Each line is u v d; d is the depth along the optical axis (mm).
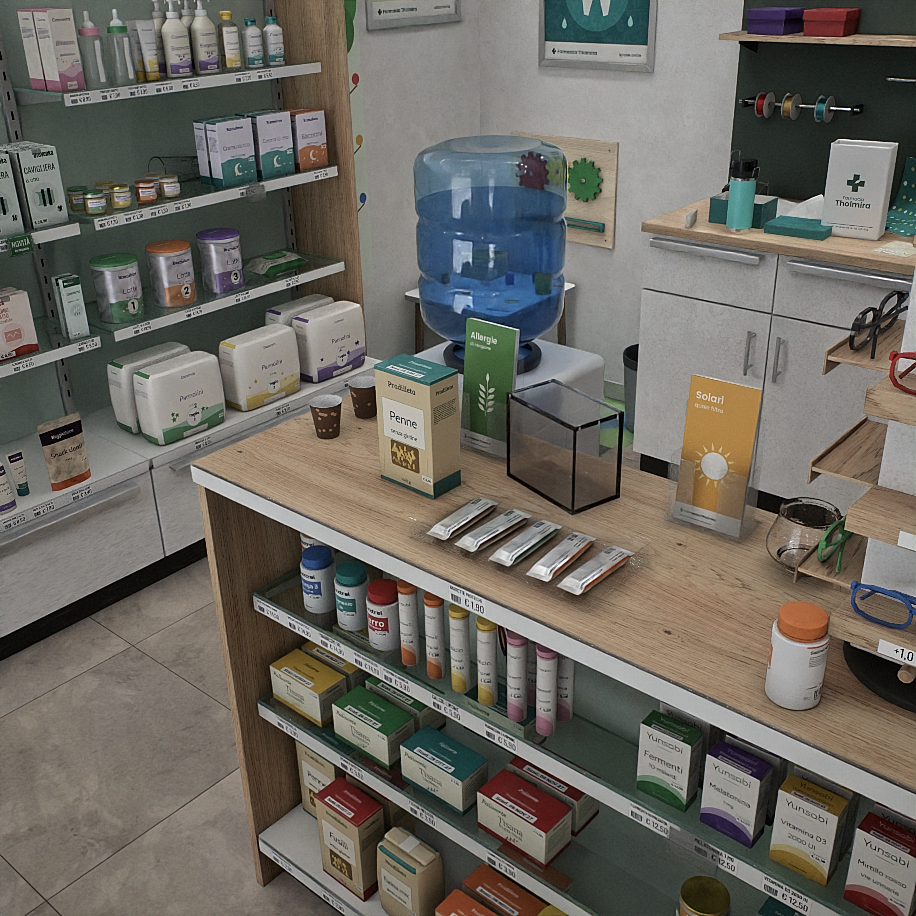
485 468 1640
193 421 3030
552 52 3919
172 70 2874
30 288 2967
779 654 1092
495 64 4112
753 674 1165
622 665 1196
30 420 3078
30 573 2730
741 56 3436
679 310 3301
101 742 2493
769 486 3310
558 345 2046
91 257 3085
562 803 1573
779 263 3027
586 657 1230
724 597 1303
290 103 3423
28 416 3070
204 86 2926
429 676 1609
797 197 3478
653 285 3332
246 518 1784
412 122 3966
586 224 4071
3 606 2695
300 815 2079
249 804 2001
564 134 4015
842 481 3138
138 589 3078
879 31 3135
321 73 3283
